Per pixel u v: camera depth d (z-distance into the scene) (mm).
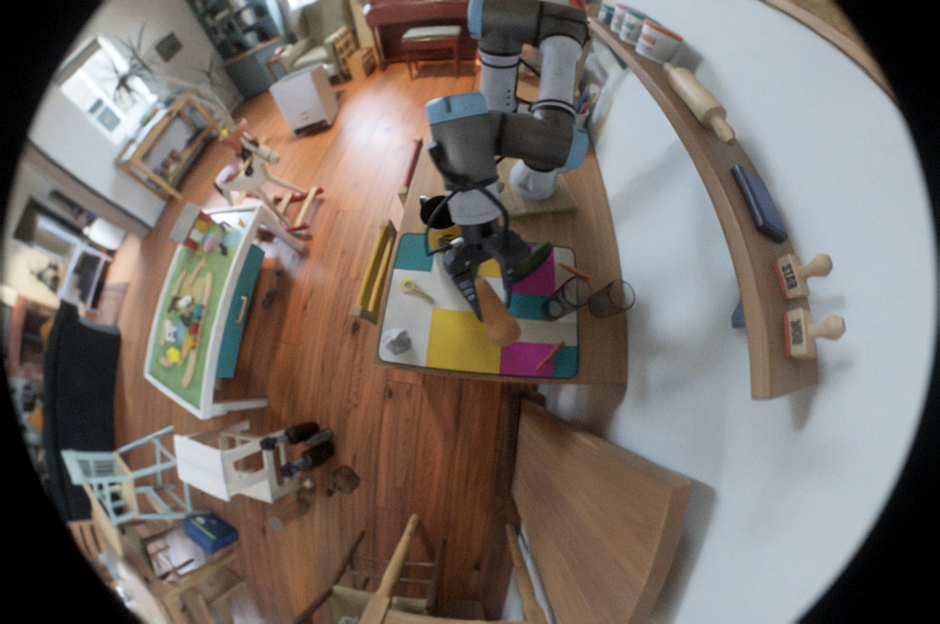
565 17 191
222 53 1495
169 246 1431
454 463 994
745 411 173
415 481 960
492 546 838
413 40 1546
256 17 1244
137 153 928
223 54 1519
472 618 566
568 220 585
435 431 1044
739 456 158
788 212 134
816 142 75
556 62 226
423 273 536
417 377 1126
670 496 164
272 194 1429
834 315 61
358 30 1899
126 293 1267
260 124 1938
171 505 676
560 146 255
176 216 1557
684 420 276
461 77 2005
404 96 1886
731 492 145
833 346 78
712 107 154
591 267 544
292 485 863
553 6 187
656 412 347
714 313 258
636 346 452
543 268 539
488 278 532
